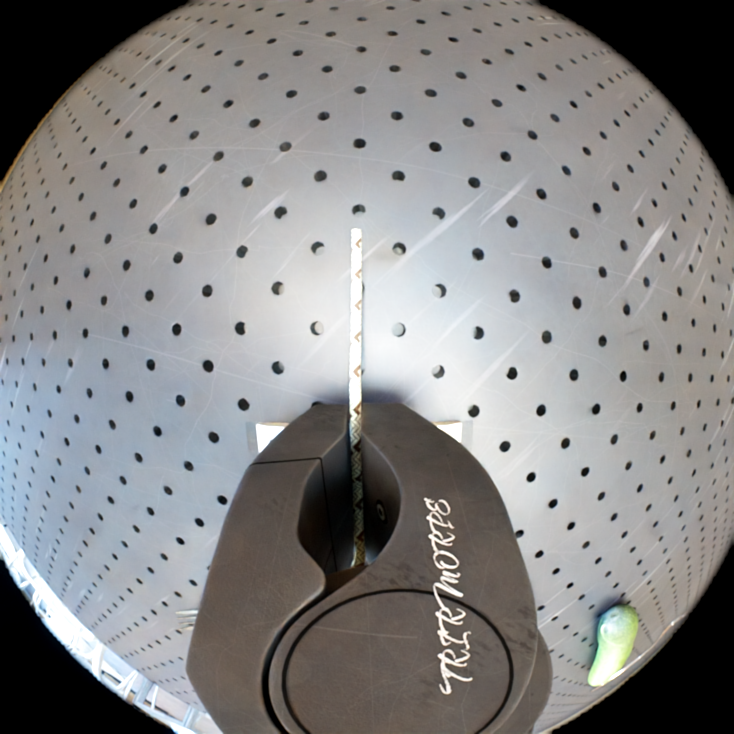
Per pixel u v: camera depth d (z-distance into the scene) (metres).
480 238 0.147
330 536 0.107
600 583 0.174
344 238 0.149
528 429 0.159
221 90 0.138
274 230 0.150
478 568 0.058
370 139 0.142
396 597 0.054
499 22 0.122
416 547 0.064
